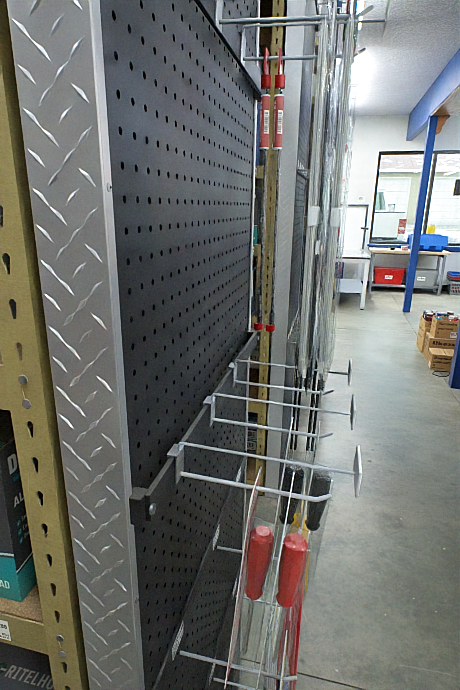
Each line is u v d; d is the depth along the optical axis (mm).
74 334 356
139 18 354
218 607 893
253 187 863
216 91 578
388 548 1800
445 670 1326
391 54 4223
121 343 362
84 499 407
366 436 2681
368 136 7088
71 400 377
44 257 342
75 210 324
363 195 7364
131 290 381
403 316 5677
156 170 411
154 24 381
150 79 383
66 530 440
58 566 447
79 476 400
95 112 299
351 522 1946
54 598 464
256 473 2088
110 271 334
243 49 603
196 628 721
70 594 458
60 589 457
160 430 480
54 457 410
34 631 490
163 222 439
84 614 456
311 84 2061
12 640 505
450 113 5038
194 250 544
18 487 486
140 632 461
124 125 344
